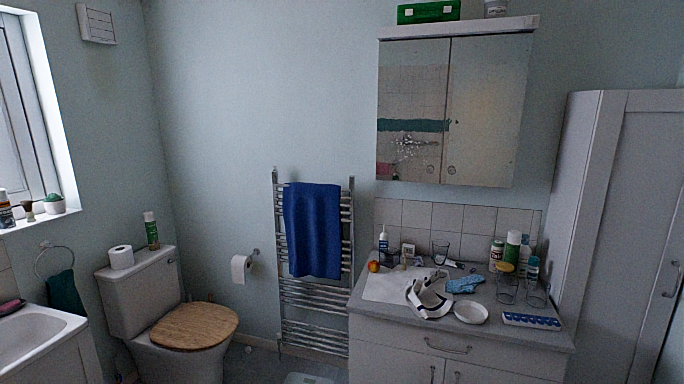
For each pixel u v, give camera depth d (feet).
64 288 4.926
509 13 4.412
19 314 4.262
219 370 6.146
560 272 4.230
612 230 3.802
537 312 4.111
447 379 4.203
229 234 6.865
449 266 5.278
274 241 6.560
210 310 6.303
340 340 6.401
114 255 5.518
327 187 5.499
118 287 5.433
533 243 5.050
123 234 6.081
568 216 4.112
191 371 5.741
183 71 6.189
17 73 4.703
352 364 4.609
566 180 4.259
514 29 3.902
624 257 3.835
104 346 5.878
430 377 4.273
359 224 5.893
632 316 3.972
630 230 3.747
